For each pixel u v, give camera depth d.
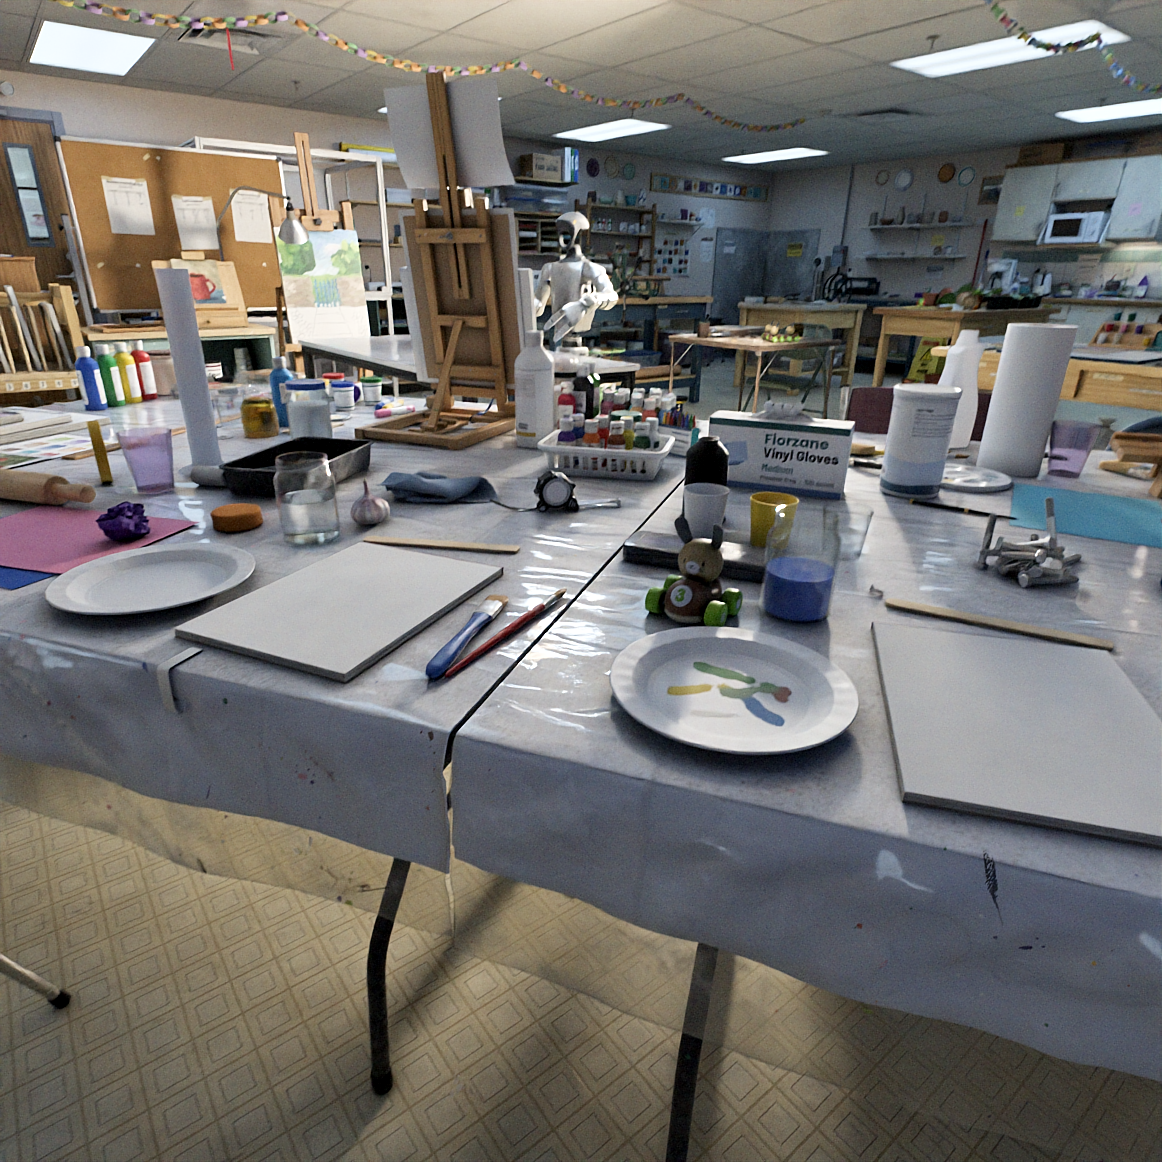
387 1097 1.056
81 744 0.800
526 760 0.610
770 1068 1.102
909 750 0.600
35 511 1.173
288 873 1.444
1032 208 7.312
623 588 0.926
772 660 0.744
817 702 0.674
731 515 1.210
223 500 1.251
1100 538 1.123
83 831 1.543
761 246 10.076
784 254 9.965
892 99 5.628
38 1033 1.137
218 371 3.800
